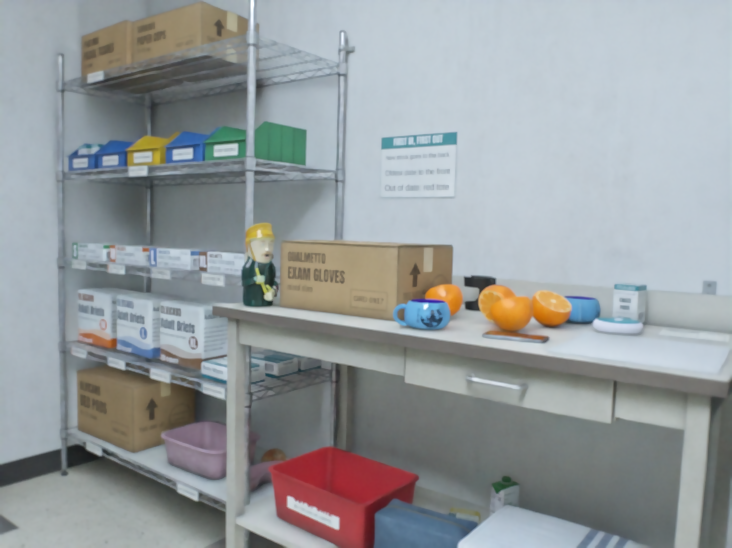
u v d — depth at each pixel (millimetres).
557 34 1770
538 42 1805
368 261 1595
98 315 2580
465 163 1968
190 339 2241
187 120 2806
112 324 2557
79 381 2666
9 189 2526
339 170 2232
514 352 1223
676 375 1045
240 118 2592
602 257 1723
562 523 1550
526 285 1832
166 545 2152
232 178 2638
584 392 1180
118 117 2894
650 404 1113
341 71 2206
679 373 1048
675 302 1586
